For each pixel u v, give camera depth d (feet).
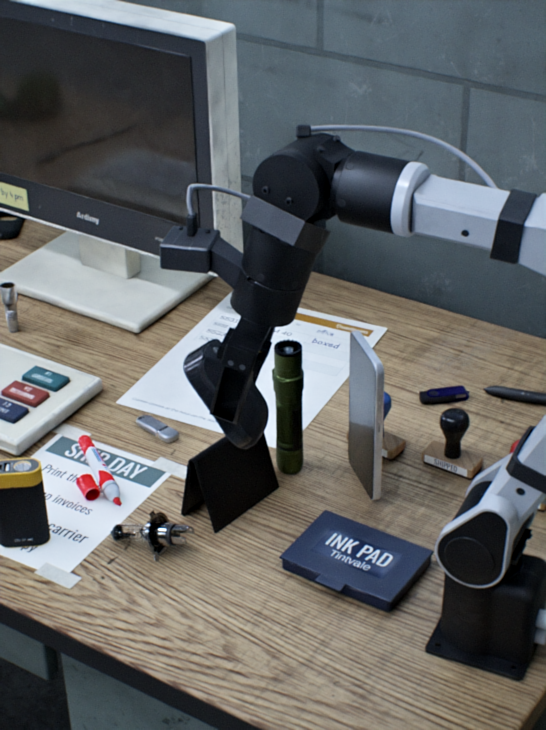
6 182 6.091
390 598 4.338
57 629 4.354
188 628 4.329
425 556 4.496
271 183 3.660
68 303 5.914
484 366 5.499
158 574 4.540
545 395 5.247
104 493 4.853
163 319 5.862
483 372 5.464
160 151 5.504
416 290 6.202
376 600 4.361
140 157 5.579
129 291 5.969
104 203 5.811
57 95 5.673
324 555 4.512
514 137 5.574
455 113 5.672
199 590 4.471
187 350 5.652
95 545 4.666
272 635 4.293
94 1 5.492
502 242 3.457
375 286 6.320
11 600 4.456
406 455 5.033
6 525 4.609
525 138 5.549
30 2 5.514
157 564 4.580
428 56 5.619
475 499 4.033
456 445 4.893
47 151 5.857
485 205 3.496
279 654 4.225
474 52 5.497
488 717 3.995
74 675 4.485
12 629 4.563
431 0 5.495
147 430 5.188
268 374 5.490
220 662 4.204
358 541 4.565
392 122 5.860
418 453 5.041
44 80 5.674
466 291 6.054
